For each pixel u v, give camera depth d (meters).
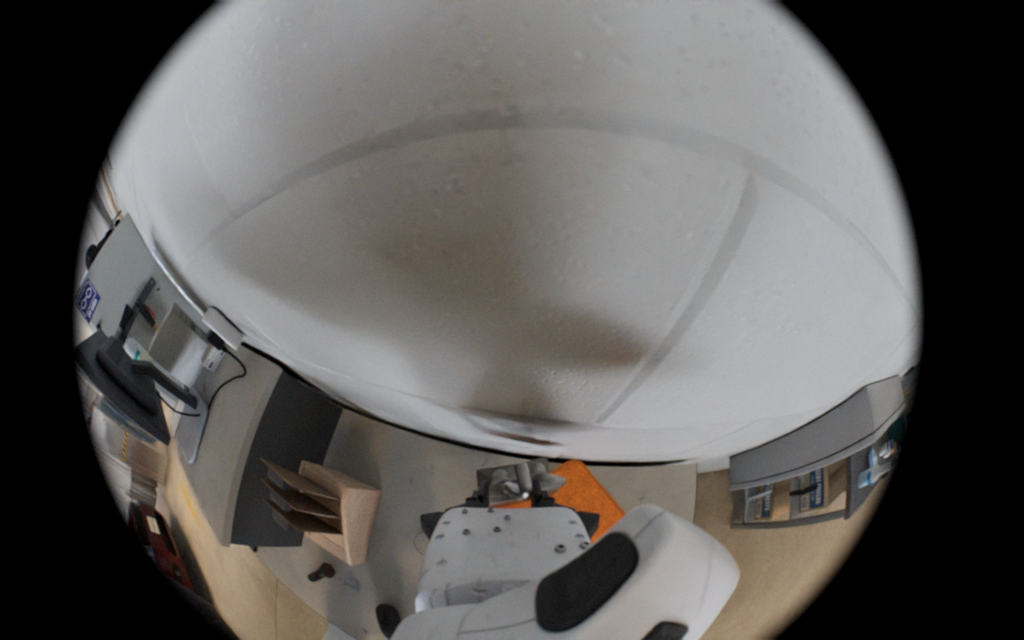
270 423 0.309
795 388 0.086
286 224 0.072
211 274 0.138
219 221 0.073
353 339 0.146
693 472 0.336
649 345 0.087
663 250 0.054
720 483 0.834
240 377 0.321
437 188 0.055
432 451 0.453
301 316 0.142
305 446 0.388
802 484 0.120
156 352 0.186
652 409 0.140
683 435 0.195
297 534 0.285
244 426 0.256
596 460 0.401
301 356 0.248
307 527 0.214
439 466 0.432
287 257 0.089
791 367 0.071
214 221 0.073
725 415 0.137
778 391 0.094
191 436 0.206
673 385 0.109
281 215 0.068
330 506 0.293
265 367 0.336
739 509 0.667
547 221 0.057
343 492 0.300
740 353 0.075
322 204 0.063
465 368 0.139
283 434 0.336
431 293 0.090
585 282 0.070
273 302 0.138
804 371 0.070
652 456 0.323
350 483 0.343
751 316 0.059
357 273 0.089
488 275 0.077
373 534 0.333
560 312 0.083
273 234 0.077
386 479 0.415
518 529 0.112
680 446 0.244
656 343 0.086
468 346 0.117
